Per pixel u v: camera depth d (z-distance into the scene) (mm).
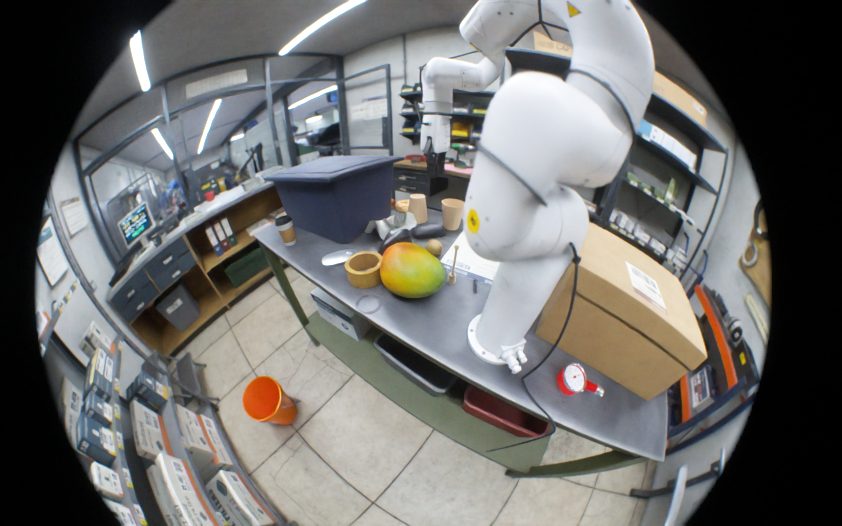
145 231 810
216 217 1549
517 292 260
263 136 3500
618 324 241
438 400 900
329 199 559
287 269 2081
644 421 180
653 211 841
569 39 77
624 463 179
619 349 252
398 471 812
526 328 303
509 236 165
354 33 1017
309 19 591
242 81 989
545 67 731
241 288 1727
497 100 111
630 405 223
